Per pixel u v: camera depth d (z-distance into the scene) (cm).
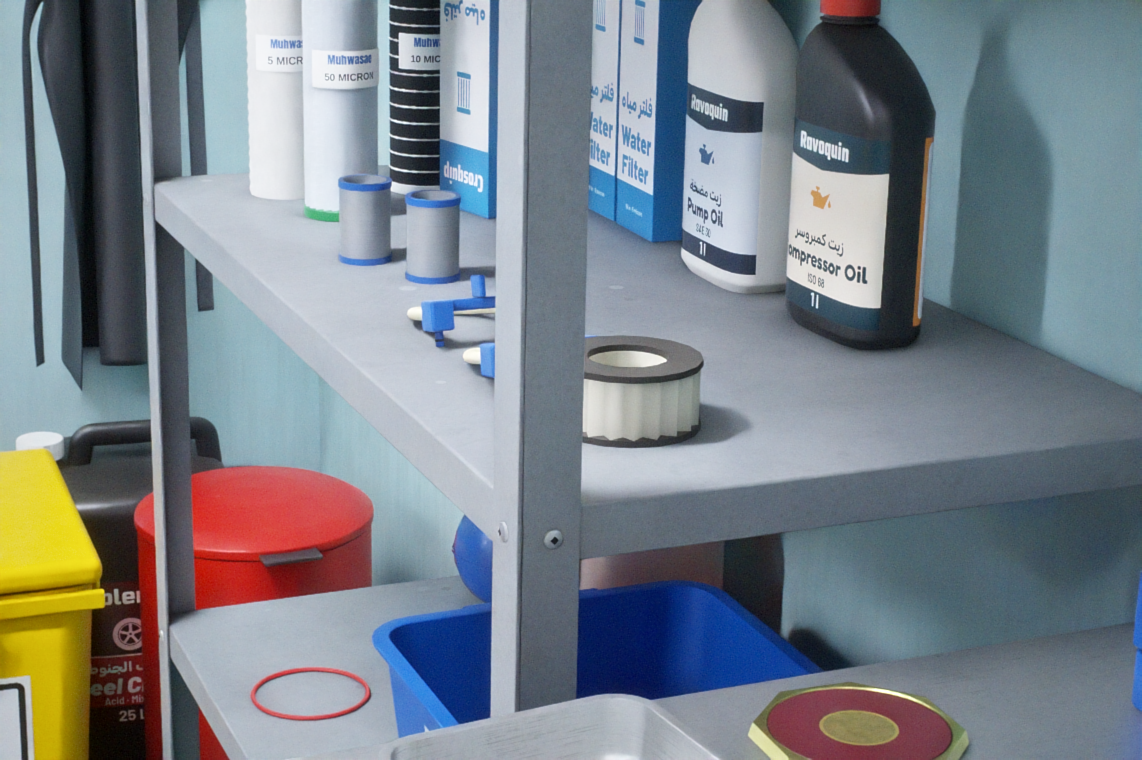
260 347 310.9
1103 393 133.5
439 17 182.5
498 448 112.2
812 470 118.2
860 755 100.9
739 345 142.4
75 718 232.8
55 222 294.5
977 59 149.7
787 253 155.2
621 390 120.9
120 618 277.7
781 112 151.8
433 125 185.0
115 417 305.4
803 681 110.6
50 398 301.0
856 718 104.8
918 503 120.6
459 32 177.1
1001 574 152.9
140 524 255.9
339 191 161.5
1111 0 135.3
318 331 143.8
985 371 137.6
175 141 191.6
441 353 139.0
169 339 196.4
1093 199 138.9
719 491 115.3
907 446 122.6
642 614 175.3
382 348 139.9
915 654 165.0
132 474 282.0
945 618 160.4
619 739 100.2
